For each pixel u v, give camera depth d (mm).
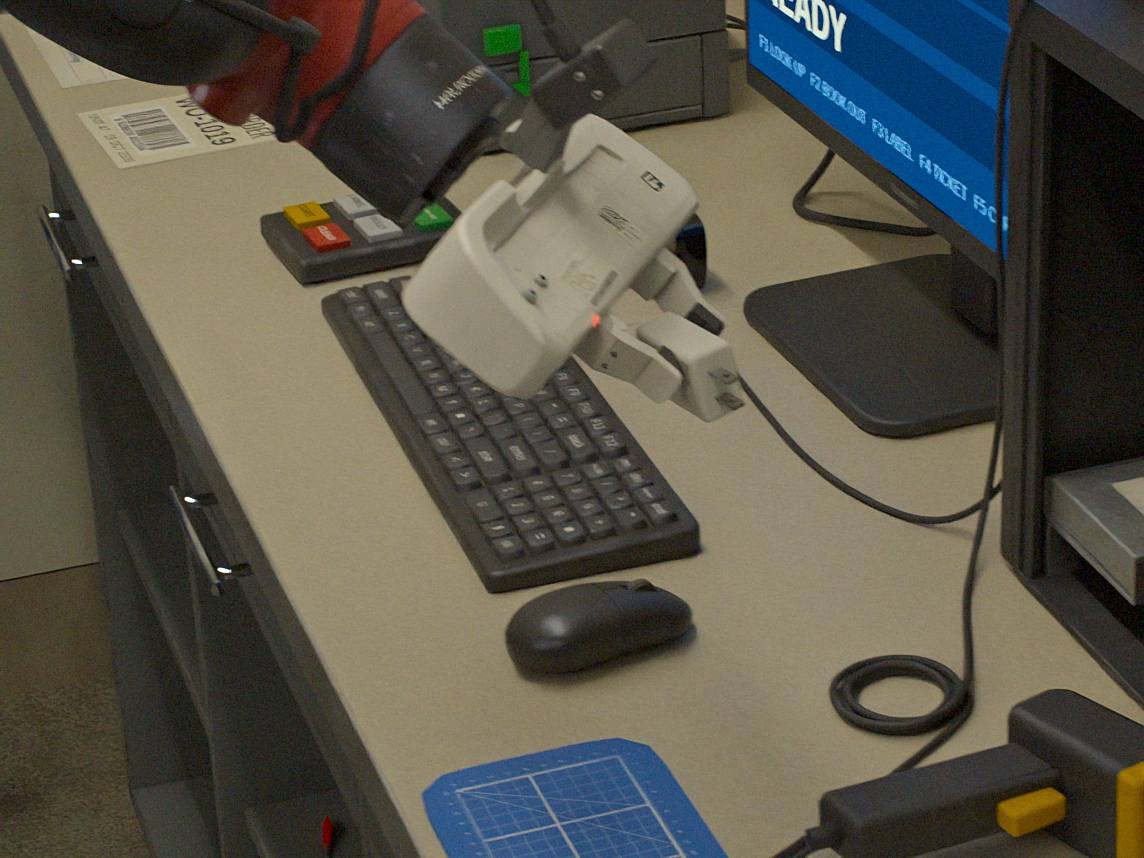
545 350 1306
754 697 1702
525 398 1325
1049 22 1622
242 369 2113
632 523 1842
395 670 1745
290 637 1847
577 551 1828
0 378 3406
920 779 1537
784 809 1602
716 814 1601
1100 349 1758
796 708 1690
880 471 1937
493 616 1795
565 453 1939
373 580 1840
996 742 1651
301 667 1828
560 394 2005
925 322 2099
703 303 1419
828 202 2333
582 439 1941
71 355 3421
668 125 2493
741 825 1591
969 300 2085
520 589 1822
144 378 2500
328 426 2028
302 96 1361
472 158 1408
